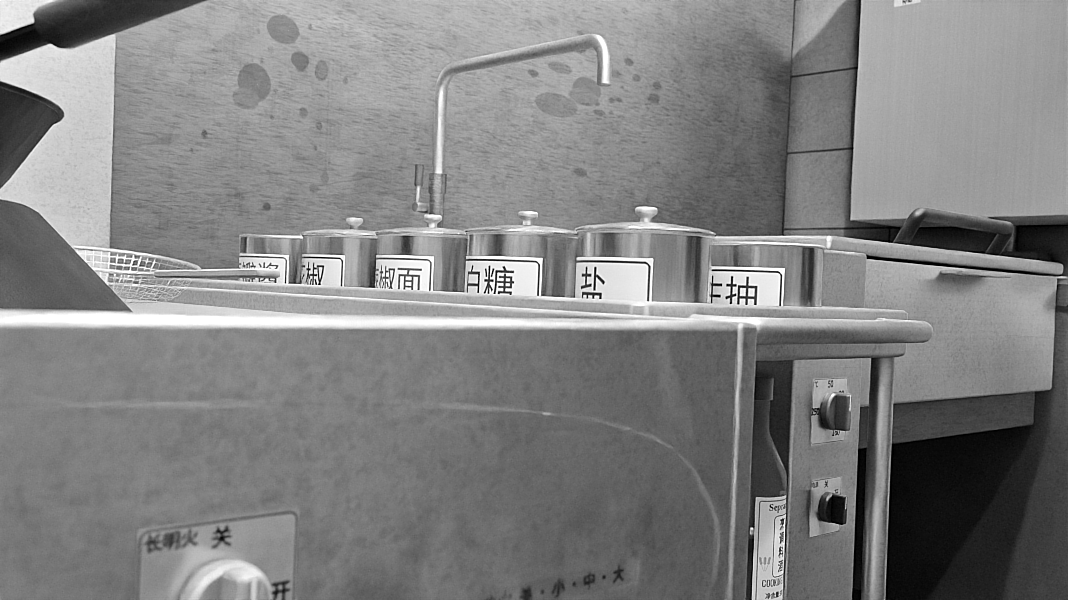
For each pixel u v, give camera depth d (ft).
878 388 3.632
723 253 3.494
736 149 8.552
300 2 5.759
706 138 8.275
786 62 8.989
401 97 6.244
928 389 5.296
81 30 1.866
